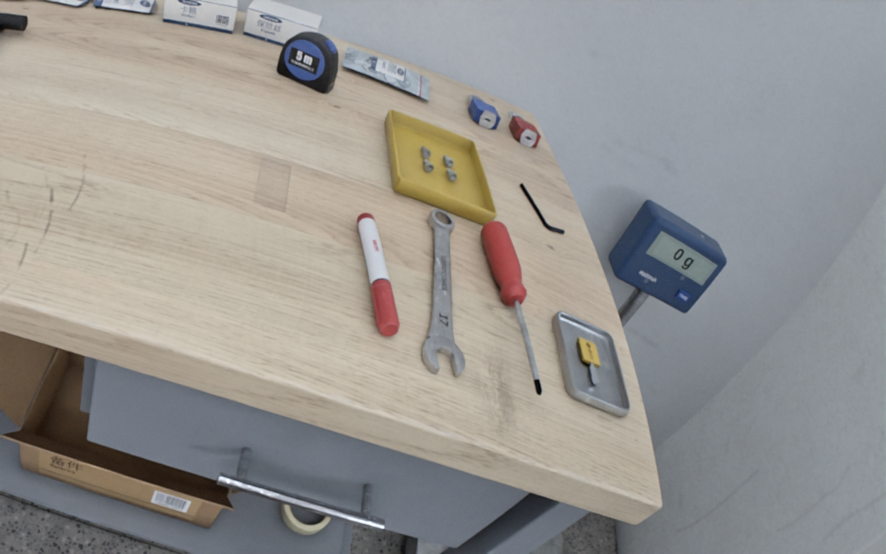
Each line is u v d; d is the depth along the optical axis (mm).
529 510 478
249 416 528
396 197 552
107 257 480
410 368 423
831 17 264
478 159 587
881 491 317
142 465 1146
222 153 576
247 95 655
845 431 451
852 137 350
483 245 509
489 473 400
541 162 641
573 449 378
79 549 1232
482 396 408
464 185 575
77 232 497
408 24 759
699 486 903
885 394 343
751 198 595
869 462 366
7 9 794
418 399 406
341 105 662
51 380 1154
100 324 440
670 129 630
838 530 417
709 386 907
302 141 601
